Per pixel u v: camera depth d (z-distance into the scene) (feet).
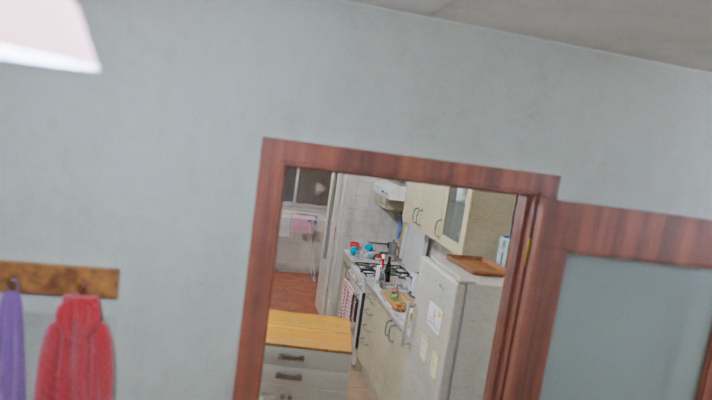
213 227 5.313
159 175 5.129
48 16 1.909
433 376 9.756
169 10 4.925
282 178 5.383
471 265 10.678
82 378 5.008
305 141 5.375
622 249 6.054
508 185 5.904
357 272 16.581
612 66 5.972
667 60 5.939
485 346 9.493
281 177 5.380
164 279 5.289
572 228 5.940
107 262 5.150
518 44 5.697
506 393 6.197
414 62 5.488
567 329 6.177
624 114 6.098
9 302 4.831
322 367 11.019
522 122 5.845
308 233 24.252
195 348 5.461
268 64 5.185
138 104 4.992
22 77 4.756
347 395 14.401
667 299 6.285
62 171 4.943
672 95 6.193
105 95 4.921
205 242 5.319
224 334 5.503
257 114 5.235
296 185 25.260
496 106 5.752
